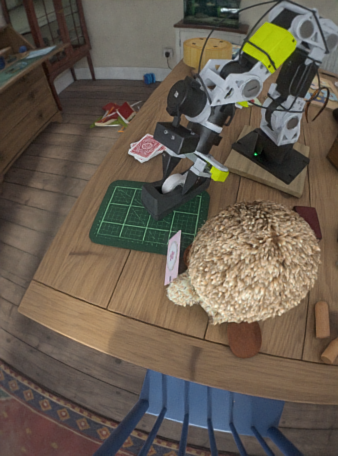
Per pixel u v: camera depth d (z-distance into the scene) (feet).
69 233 1.645
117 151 2.081
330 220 1.645
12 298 3.839
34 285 1.440
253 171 1.832
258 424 1.688
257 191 1.799
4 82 3.429
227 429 1.687
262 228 0.814
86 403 2.975
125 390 3.106
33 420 2.726
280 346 1.217
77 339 1.267
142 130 2.235
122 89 7.581
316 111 2.467
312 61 1.138
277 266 0.764
